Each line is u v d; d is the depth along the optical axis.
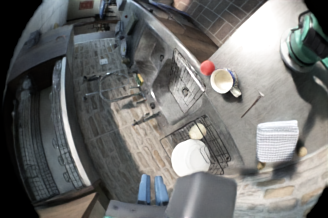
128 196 0.559
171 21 0.743
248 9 0.631
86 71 0.788
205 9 0.992
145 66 0.955
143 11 0.616
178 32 0.646
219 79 0.408
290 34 0.109
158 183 0.114
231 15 0.816
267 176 0.304
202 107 0.543
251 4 0.565
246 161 0.424
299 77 0.175
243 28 0.268
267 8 0.153
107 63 0.935
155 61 0.973
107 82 0.863
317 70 0.100
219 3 0.821
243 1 0.606
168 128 0.836
